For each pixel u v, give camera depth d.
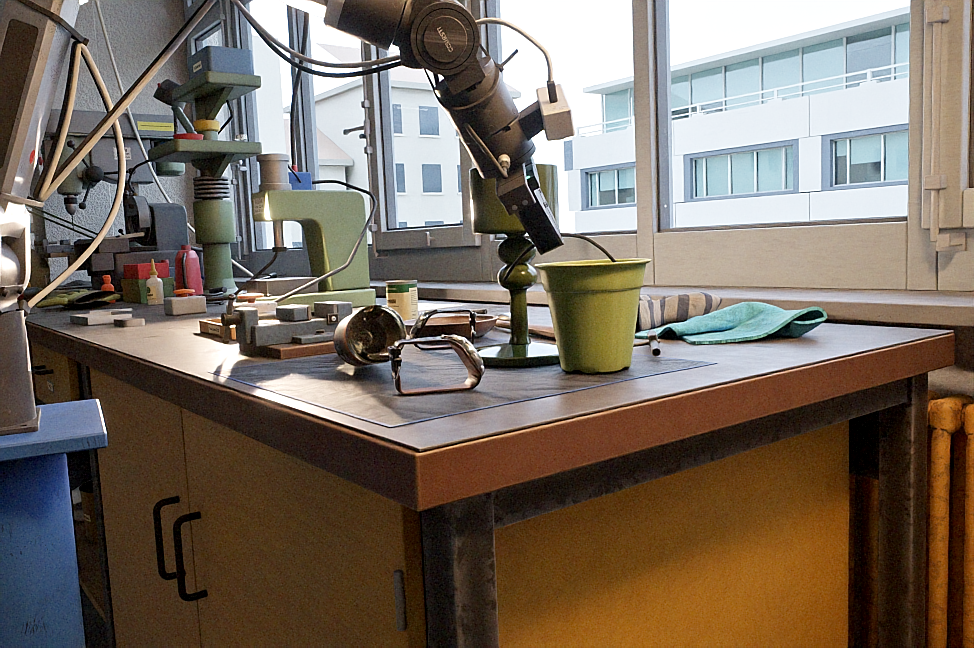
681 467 0.765
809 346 0.951
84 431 0.611
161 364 1.050
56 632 0.640
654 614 0.854
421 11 0.663
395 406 0.703
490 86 0.701
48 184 0.679
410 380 0.831
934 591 1.160
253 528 0.939
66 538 0.654
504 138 0.719
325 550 0.785
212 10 3.524
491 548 0.625
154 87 3.811
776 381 0.806
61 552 0.646
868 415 1.086
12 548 0.611
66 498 0.658
